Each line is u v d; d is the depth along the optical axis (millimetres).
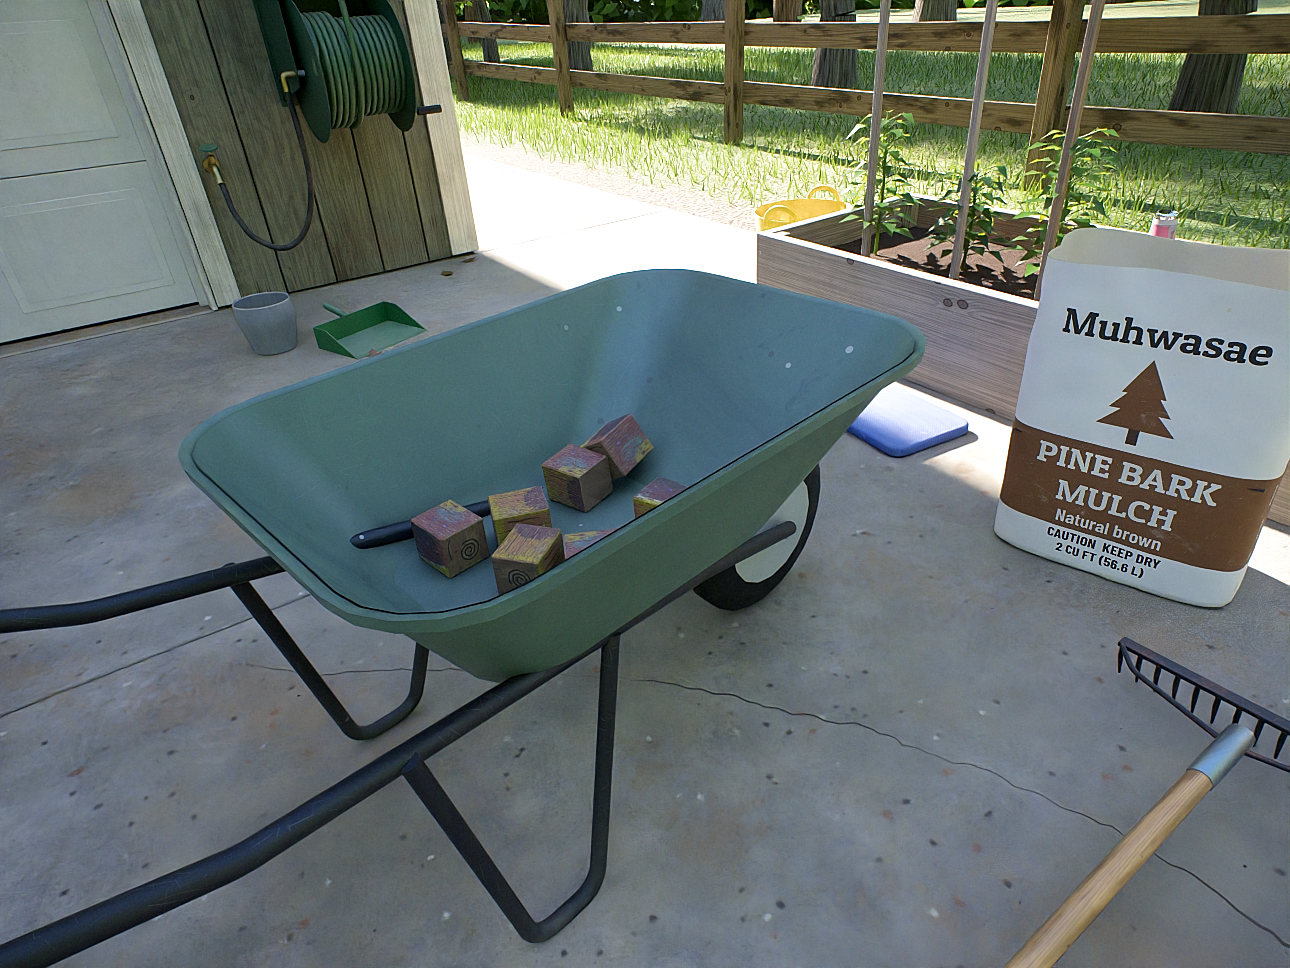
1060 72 3873
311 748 1312
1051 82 3917
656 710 1331
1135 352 1335
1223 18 3389
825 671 1382
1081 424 1438
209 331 3061
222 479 967
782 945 1000
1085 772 1184
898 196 2658
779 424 1212
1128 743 1222
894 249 2735
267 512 996
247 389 2572
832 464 1959
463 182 3584
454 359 1241
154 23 2816
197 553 1807
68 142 2919
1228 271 1388
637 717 1321
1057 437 1476
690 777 1216
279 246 3090
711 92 6043
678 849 1117
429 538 1105
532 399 1322
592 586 820
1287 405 1246
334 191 3330
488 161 5800
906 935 1002
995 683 1337
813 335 1239
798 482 1086
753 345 1293
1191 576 1433
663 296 1426
